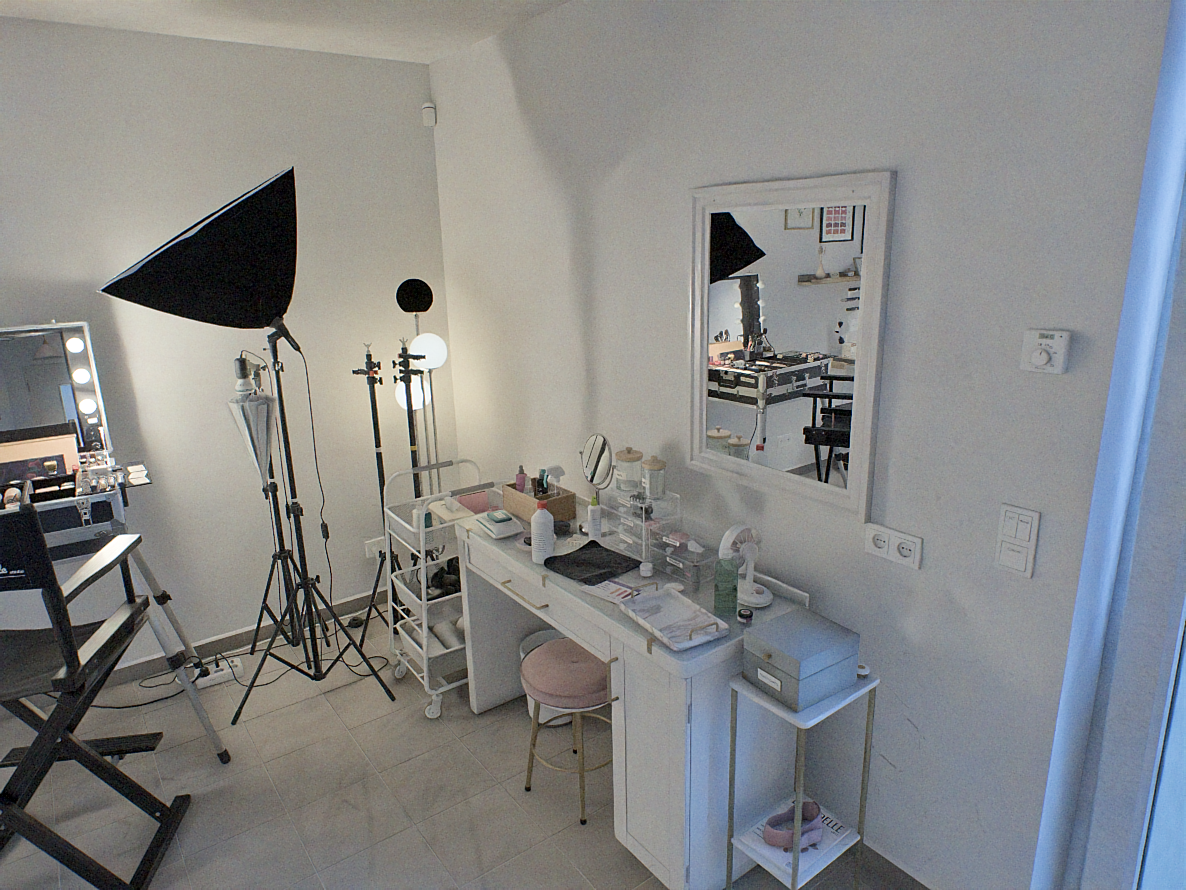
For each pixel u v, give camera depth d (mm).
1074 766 1804
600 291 2710
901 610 1942
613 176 2542
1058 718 1674
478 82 3115
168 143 2905
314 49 3114
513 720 2873
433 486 3867
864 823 1966
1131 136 1374
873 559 1982
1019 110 1514
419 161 3490
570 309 2879
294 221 2504
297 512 2878
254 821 2405
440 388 3780
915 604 1906
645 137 2385
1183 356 1450
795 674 1706
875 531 1947
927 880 2025
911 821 2034
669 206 2354
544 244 2941
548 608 2311
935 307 1726
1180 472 1498
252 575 3419
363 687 3110
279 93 3094
